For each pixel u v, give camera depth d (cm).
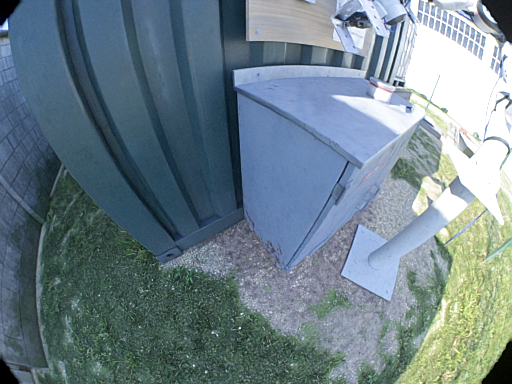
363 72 72.9
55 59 14.6
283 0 30.5
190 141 63.2
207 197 91.2
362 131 30.3
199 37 34.9
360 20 29.6
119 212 57.5
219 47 40.0
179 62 40.0
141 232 71.9
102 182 45.6
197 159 71.0
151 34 29.8
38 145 120.6
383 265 85.3
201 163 73.0
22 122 79.4
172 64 39.9
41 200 110.7
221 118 59.2
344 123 32.0
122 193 53.5
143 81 37.2
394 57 87.7
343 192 31.1
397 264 91.7
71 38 15.6
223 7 33.0
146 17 25.1
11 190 60.1
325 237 78.6
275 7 31.8
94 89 30.2
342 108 37.7
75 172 36.8
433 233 50.2
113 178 47.7
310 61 59.5
